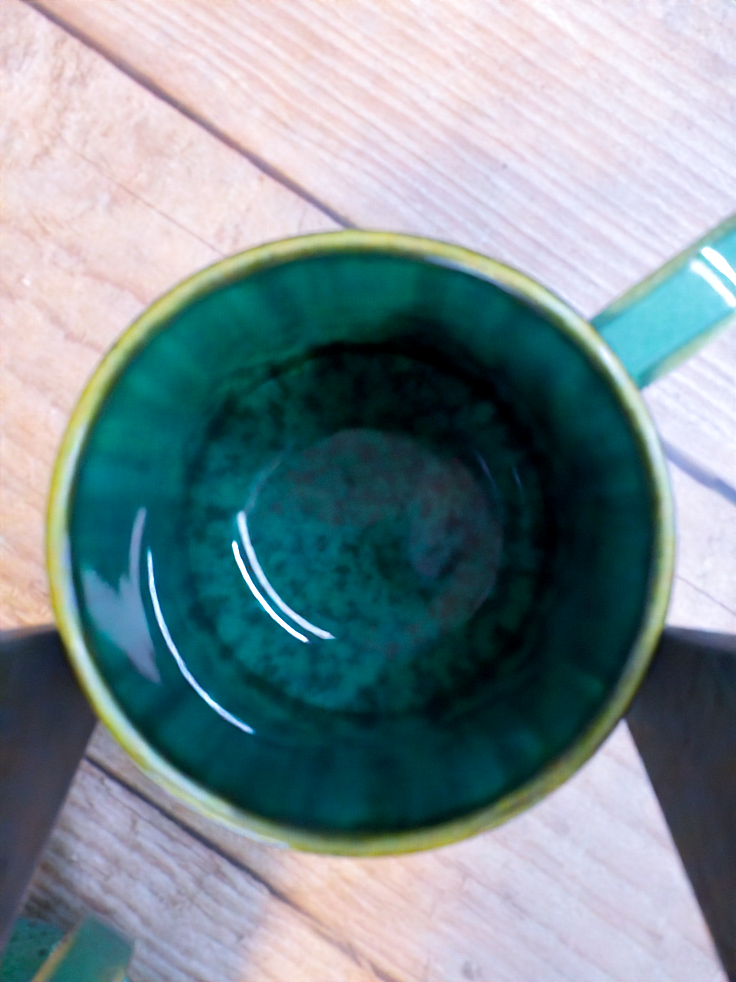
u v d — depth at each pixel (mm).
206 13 193
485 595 176
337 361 170
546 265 191
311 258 94
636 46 194
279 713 142
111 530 107
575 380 102
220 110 192
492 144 192
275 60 193
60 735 94
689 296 92
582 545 127
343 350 164
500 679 143
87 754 184
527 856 184
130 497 115
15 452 188
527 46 194
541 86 193
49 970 109
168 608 132
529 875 184
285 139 192
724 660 79
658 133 193
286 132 192
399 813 97
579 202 192
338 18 194
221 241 191
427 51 193
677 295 93
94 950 118
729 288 92
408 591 179
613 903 184
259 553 178
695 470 189
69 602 91
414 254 94
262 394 170
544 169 192
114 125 192
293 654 174
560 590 140
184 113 192
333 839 91
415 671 173
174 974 182
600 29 194
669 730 93
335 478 180
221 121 192
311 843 91
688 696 87
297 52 193
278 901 183
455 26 194
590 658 105
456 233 191
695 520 188
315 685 170
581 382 101
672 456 189
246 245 191
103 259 190
